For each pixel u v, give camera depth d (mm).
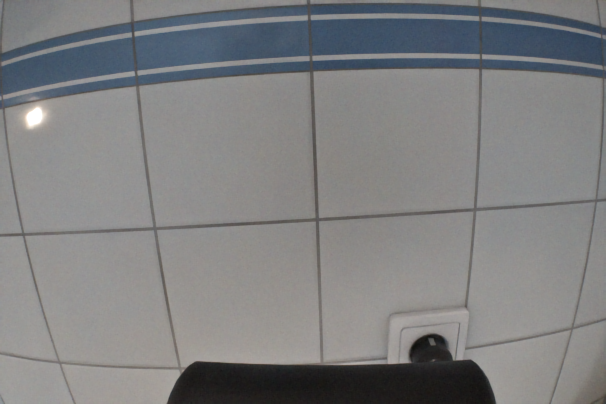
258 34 399
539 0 392
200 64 405
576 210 460
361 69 411
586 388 547
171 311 480
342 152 434
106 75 404
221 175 437
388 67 411
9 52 389
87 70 402
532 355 516
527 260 475
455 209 455
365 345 499
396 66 411
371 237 461
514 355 514
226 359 500
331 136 429
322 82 414
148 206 444
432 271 474
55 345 493
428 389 68
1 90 401
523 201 454
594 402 561
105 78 405
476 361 513
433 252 468
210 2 390
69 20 386
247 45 402
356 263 469
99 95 410
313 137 429
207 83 411
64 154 425
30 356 499
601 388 553
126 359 498
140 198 442
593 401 560
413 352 487
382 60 409
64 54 395
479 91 420
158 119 419
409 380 71
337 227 456
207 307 479
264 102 418
